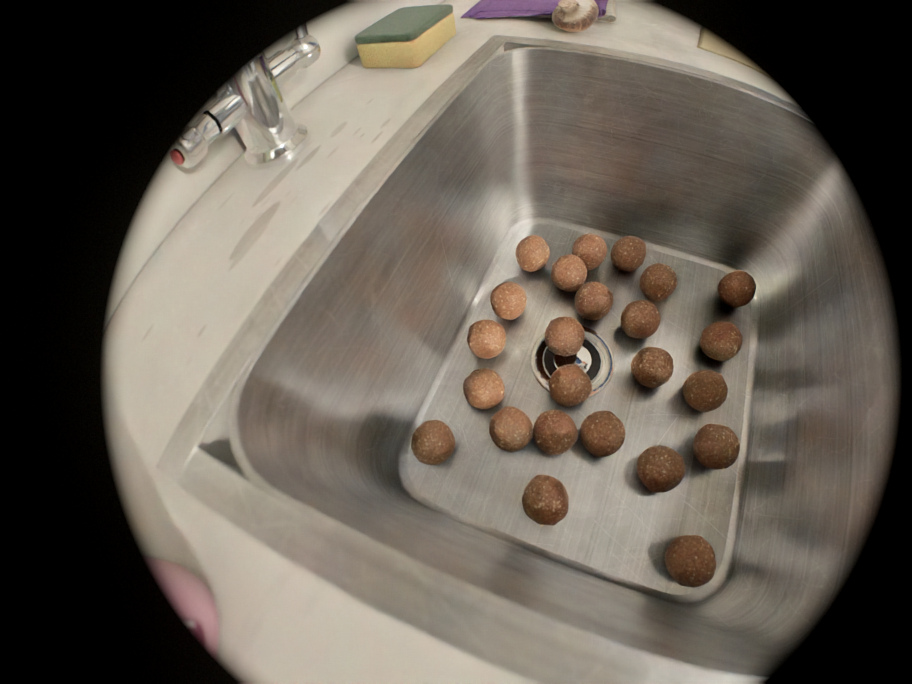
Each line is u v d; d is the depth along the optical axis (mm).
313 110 265
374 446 293
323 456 216
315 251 190
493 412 357
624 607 185
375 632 115
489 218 390
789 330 313
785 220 330
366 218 211
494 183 374
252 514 133
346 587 121
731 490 312
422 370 342
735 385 354
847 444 202
